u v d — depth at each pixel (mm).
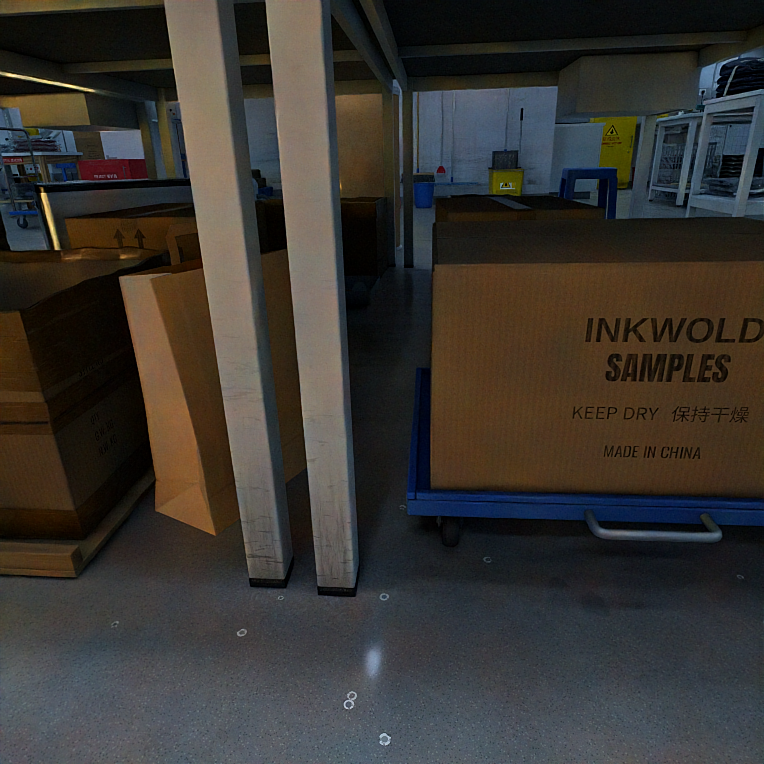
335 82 2616
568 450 678
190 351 775
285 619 693
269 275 897
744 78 3554
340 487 661
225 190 550
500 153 6119
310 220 544
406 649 646
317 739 548
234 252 573
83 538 823
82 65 1973
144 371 809
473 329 630
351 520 684
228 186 548
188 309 768
